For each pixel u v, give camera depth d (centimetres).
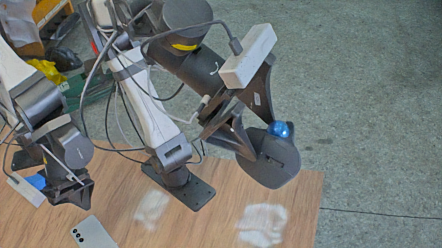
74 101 233.0
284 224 78.2
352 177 178.8
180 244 78.1
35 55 292.7
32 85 59.3
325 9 292.1
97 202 88.2
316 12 290.0
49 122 59.6
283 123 53.3
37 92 58.9
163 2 40.2
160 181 89.1
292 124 54.8
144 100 73.9
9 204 90.6
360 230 158.5
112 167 95.4
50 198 64.5
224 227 79.7
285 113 215.2
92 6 63.5
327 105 215.4
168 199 86.5
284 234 76.6
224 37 278.3
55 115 62.5
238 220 80.4
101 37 68.6
